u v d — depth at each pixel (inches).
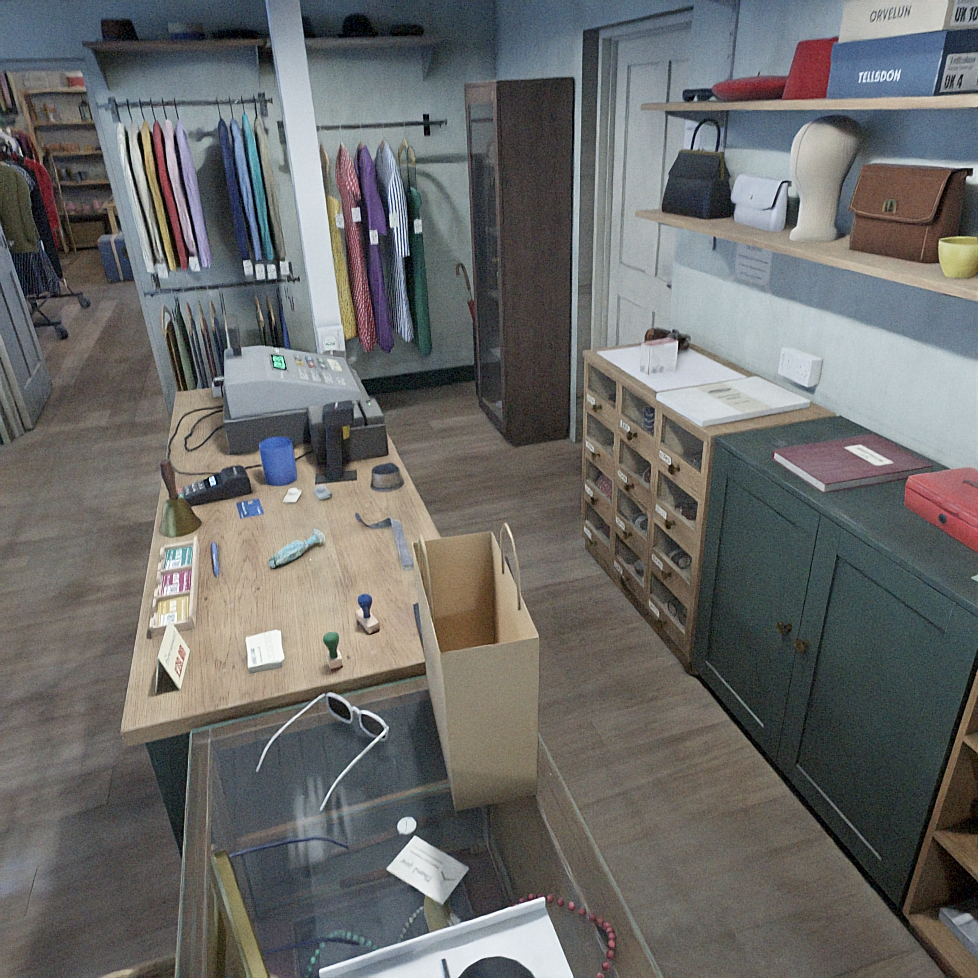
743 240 86.60
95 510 153.64
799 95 76.78
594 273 156.49
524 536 137.67
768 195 87.75
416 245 175.06
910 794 66.51
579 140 145.86
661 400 95.96
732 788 86.52
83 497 159.04
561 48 146.86
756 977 68.37
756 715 88.39
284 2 86.94
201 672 50.42
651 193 135.74
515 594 39.72
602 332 161.85
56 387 224.14
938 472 68.90
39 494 161.11
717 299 111.06
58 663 111.17
